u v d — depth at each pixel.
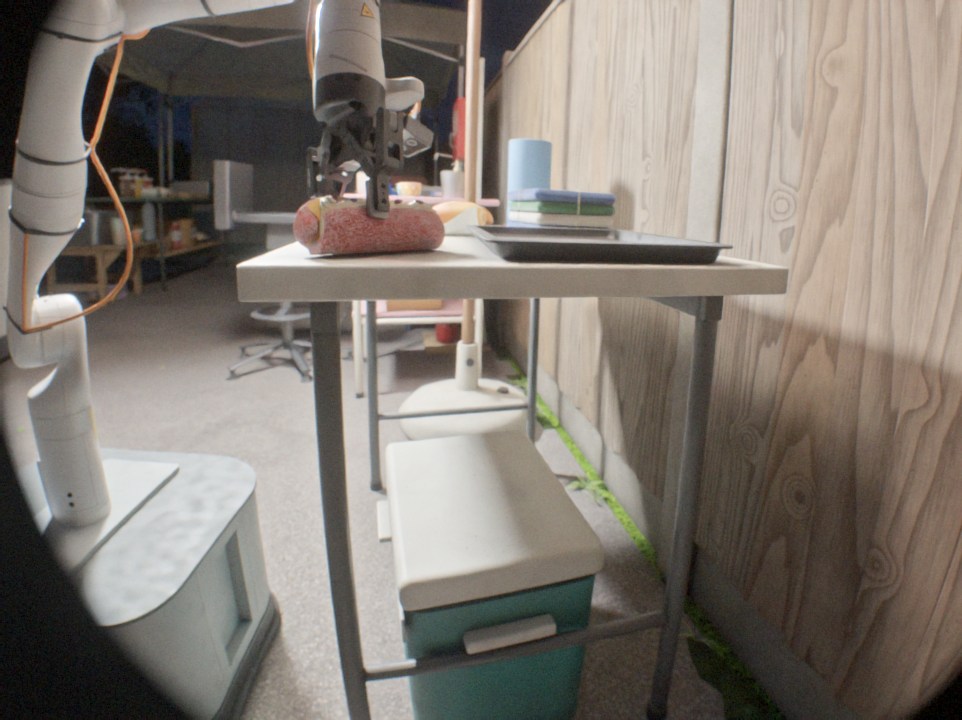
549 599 0.624
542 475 0.813
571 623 0.645
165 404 1.724
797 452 0.679
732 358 0.829
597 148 1.385
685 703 0.718
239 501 0.733
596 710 0.707
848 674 0.553
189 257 6.141
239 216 2.093
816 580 0.627
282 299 0.404
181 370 2.090
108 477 0.725
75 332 0.583
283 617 0.845
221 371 2.121
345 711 0.671
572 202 0.929
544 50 1.887
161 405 1.711
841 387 0.604
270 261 0.418
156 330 2.692
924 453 0.493
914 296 0.517
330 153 0.504
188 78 5.141
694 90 0.934
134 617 0.467
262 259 0.430
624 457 1.216
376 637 0.827
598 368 1.380
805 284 0.667
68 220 0.511
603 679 0.767
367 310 1.233
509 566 0.598
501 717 0.638
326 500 0.491
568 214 0.952
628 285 0.495
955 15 0.444
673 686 0.752
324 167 0.507
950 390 0.470
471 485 0.773
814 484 0.651
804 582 0.645
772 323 0.736
